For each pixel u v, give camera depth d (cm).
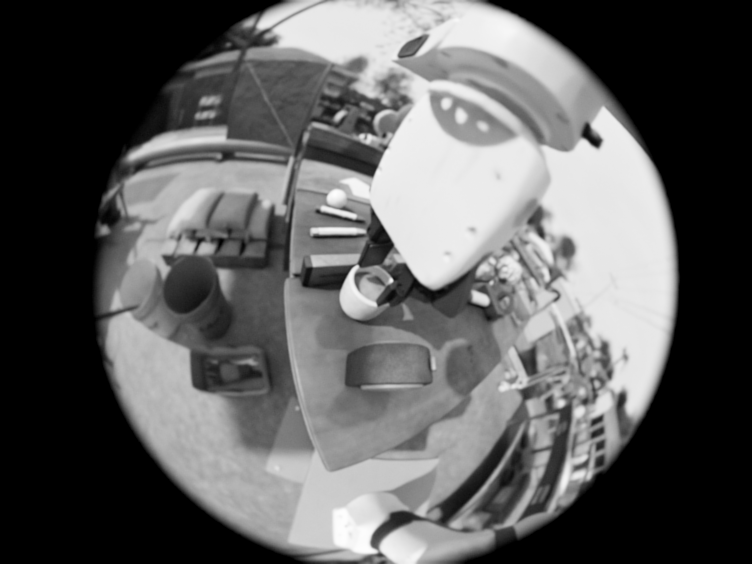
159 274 28.4
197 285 51.9
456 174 6.1
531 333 249.4
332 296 22.2
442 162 6.4
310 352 16.4
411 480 20.6
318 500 10.7
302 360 15.5
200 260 46.0
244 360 59.8
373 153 59.8
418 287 12.3
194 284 49.7
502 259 50.4
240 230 79.8
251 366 60.8
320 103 236.5
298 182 34.5
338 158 58.3
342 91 253.7
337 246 28.2
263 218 91.5
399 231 10.7
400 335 23.9
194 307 52.6
